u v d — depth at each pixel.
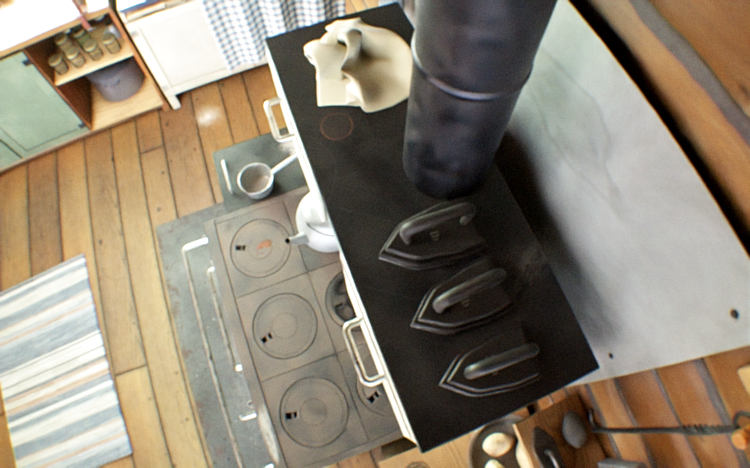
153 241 2.323
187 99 2.688
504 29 0.424
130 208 2.398
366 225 0.753
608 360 0.763
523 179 0.866
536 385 0.654
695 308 0.517
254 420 1.984
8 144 2.255
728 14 0.375
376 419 1.261
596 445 0.939
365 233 0.748
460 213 0.657
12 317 2.130
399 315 0.696
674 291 0.548
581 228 0.726
